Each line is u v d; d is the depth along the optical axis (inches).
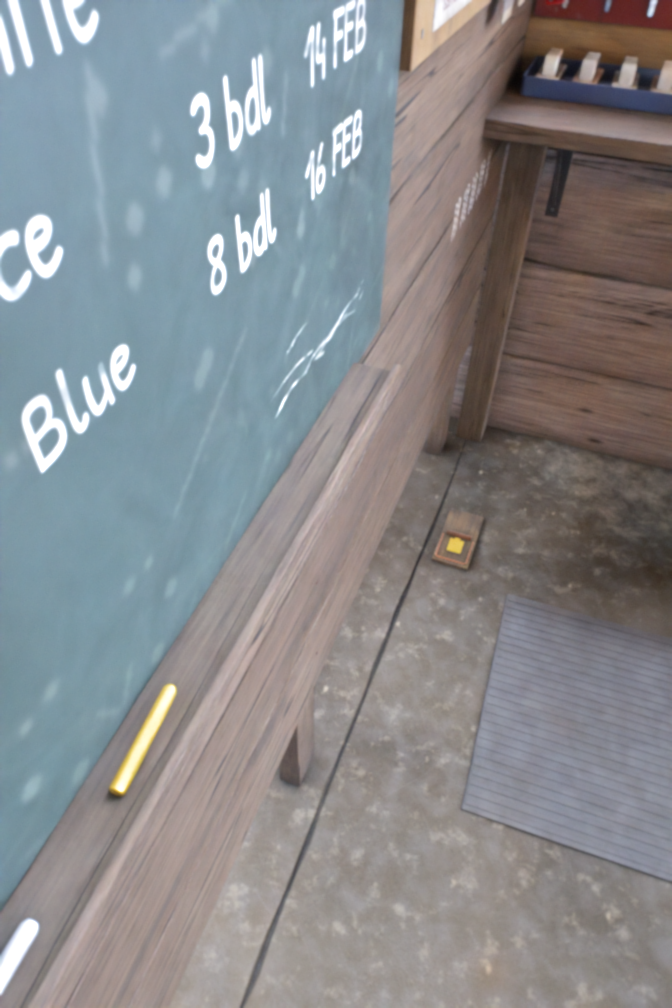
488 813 48.37
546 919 44.02
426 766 50.78
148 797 15.37
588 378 69.87
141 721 17.03
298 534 20.86
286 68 15.87
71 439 12.14
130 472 14.26
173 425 15.42
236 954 42.38
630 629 59.28
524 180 56.70
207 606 19.45
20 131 9.32
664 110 44.26
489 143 47.14
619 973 42.07
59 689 13.95
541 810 48.58
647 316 63.63
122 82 10.92
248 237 16.37
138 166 11.85
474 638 58.53
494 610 60.58
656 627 59.66
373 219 25.20
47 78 9.51
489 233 59.10
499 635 58.60
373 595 61.46
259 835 47.21
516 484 71.68
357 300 26.05
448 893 44.95
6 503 11.03
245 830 34.57
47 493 11.92
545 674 56.09
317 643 38.61
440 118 32.75
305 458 23.82
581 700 54.54
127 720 17.04
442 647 57.86
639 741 52.27
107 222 11.48
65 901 14.26
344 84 19.30
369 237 25.33
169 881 25.57
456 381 75.77
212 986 41.23
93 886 14.47
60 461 12.02
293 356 21.30
